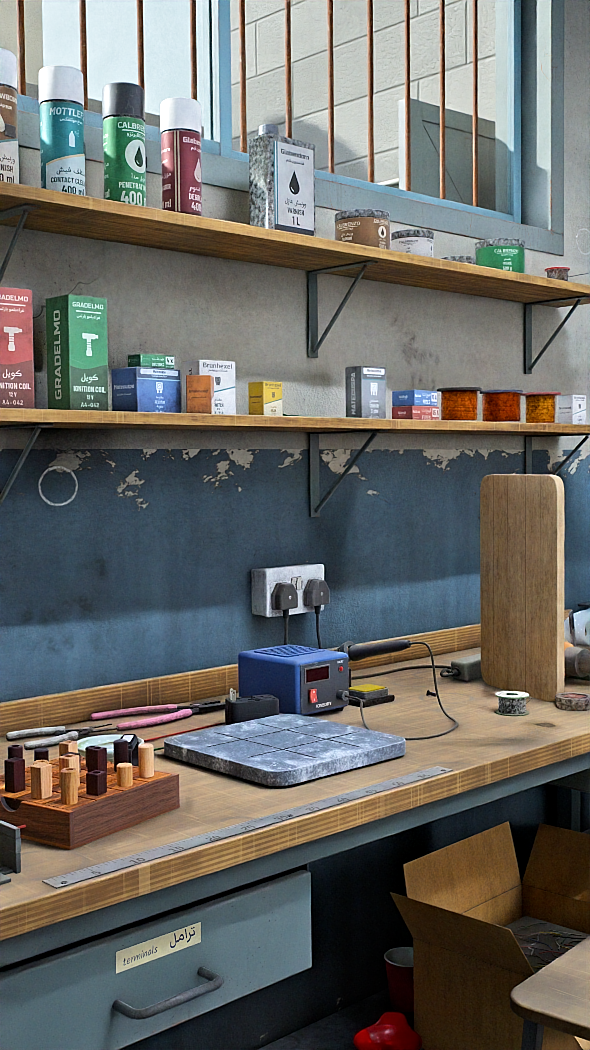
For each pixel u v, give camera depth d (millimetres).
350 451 2287
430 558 2464
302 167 2006
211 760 1536
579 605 2813
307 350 2199
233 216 2065
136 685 1918
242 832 1281
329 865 2278
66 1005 1146
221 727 1695
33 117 1781
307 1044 2133
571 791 2738
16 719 1767
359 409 2136
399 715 1871
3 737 1749
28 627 1804
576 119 2792
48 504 1822
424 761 1582
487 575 2107
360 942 2346
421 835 2468
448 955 2061
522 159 2775
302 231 2010
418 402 2213
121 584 1921
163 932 1226
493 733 1741
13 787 1303
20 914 1085
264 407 1967
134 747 1499
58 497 1834
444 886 2203
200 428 1916
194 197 1844
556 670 1940
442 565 2492
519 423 2327
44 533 1819
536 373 2709
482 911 2270
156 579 1970
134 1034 1204
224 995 1287
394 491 2380
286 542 2175
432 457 2459
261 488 2129
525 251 2666
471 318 2537
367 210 2104
